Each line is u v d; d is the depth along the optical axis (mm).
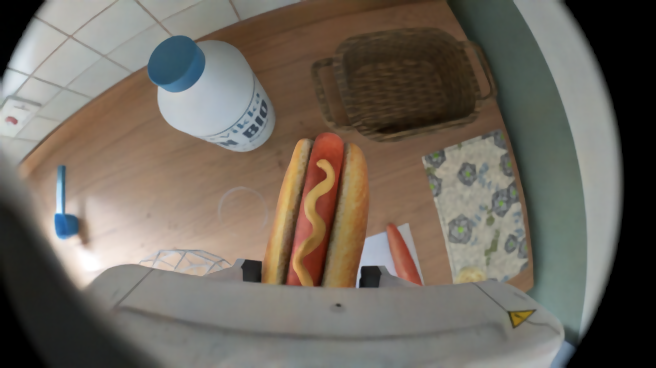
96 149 477
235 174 461
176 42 201
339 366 57
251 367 58
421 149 446
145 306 88
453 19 440
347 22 451
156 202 469
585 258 288
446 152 440
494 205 435
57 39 216
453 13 476
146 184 470
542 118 351
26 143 377
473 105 359
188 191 466
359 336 85
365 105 445
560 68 261
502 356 51
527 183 450
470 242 438
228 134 311
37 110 306
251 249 460
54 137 425
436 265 445
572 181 310
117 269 111
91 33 251
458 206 439
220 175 463
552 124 329
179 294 102
